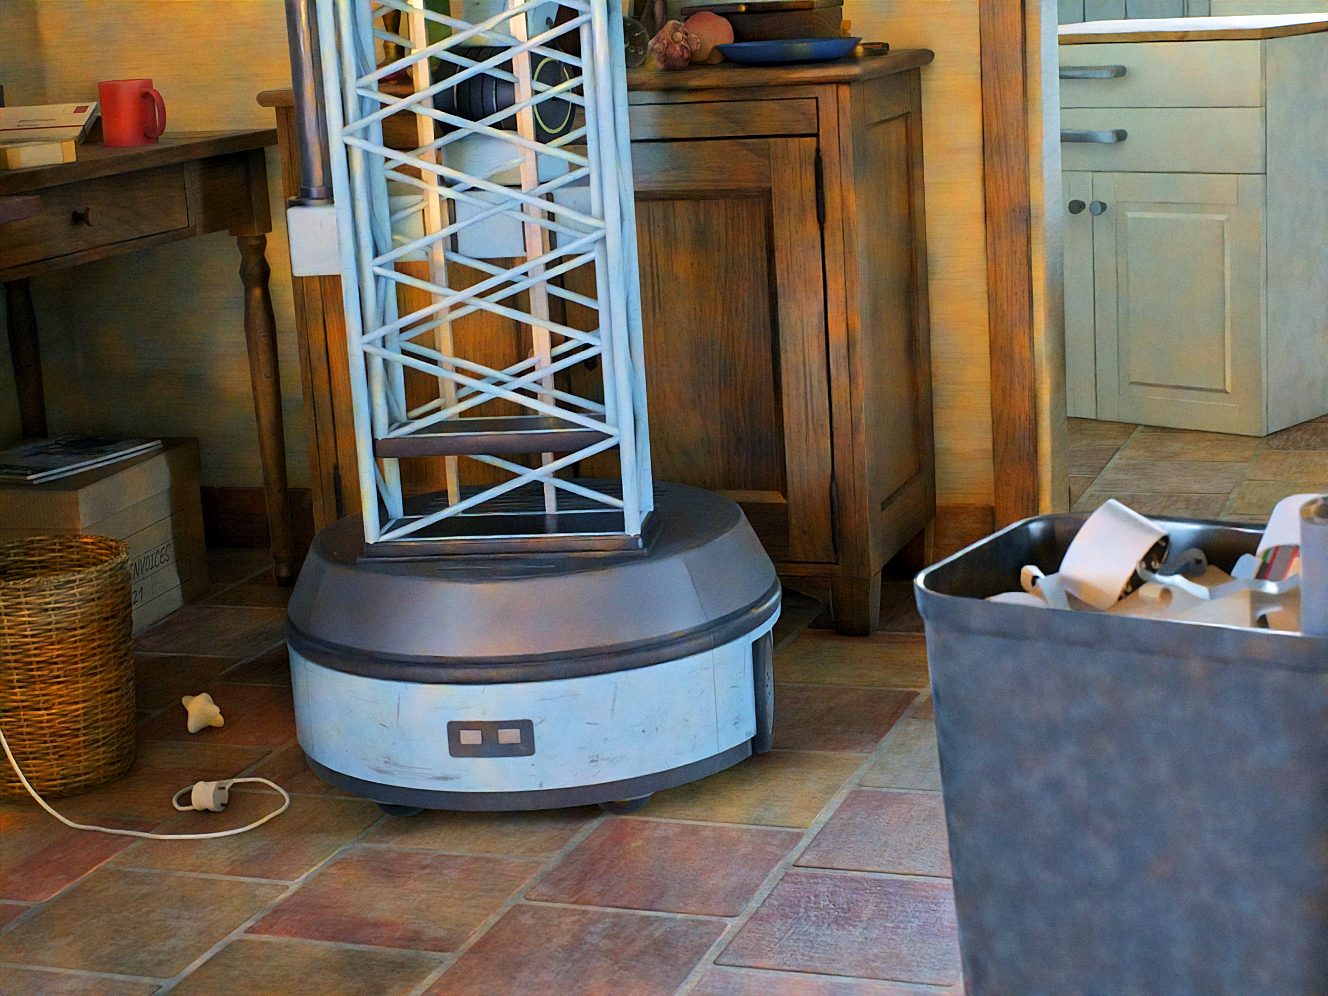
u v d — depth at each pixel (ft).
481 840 8.909
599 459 11.479
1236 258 14.970
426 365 8.969
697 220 11.060
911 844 8.596
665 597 8.896
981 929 5.956
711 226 11.043
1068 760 5.682
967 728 5.821
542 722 8.744
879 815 8.906
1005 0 11.524
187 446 12.597
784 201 10.857
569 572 8.809
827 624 11.487
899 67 11.156
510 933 8.023
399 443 9.089
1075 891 5.765
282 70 13.088
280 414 12.676
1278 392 15.161
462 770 8.814
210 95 13.280
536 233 9.168
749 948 7.781
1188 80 14.945
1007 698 5.733
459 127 9.337
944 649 5.816
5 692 9.489
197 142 11.711
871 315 11.033
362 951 7.956
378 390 9.059
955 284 12.033
